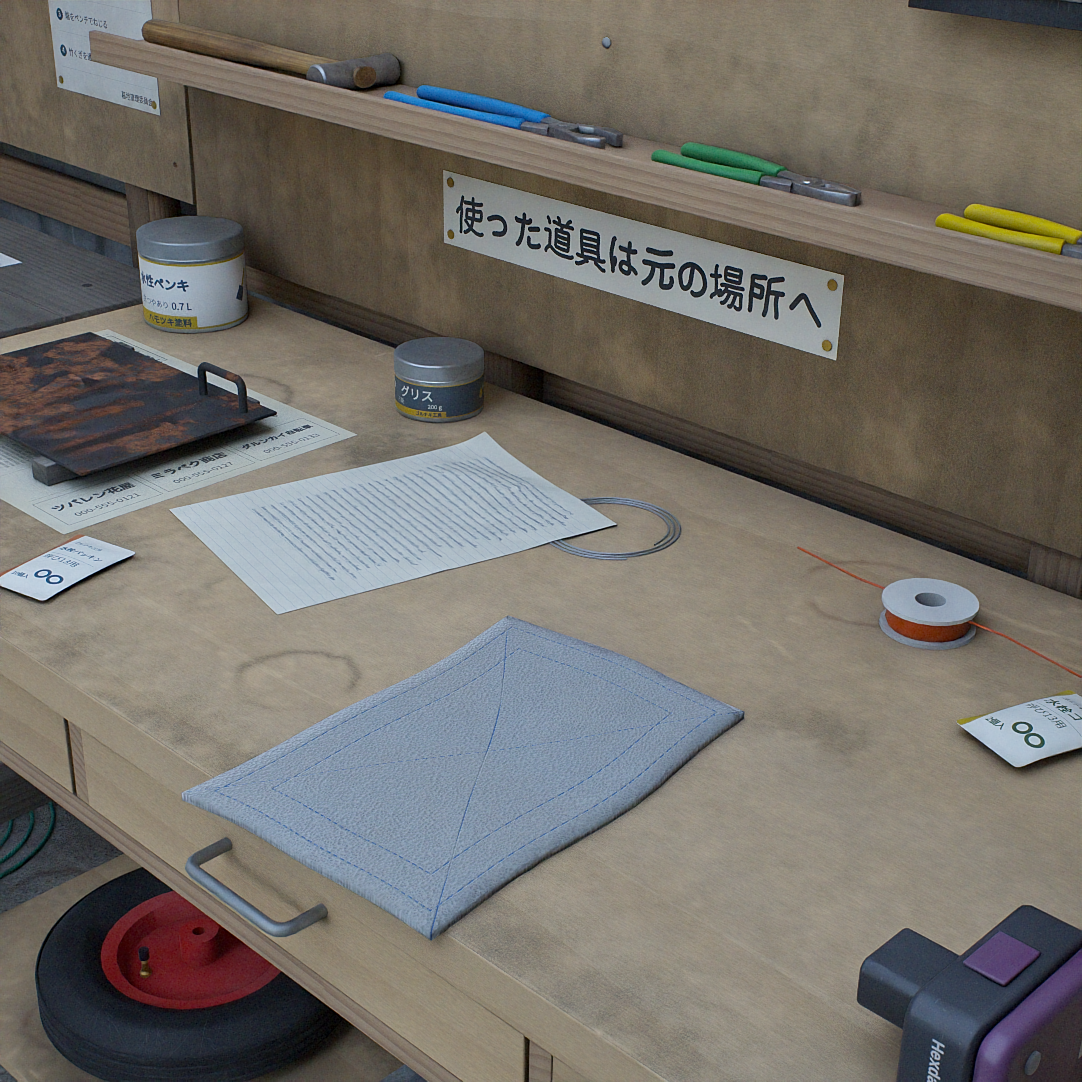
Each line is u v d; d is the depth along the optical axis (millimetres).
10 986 1867
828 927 943
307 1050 1747
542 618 1256
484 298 1662
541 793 1045
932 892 972
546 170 1357
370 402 1638
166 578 1305
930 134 1235
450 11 1535
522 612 1264
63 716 1191
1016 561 1400
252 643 1217
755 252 1414
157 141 1971
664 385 1531
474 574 1318
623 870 986
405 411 1601
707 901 961
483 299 1664
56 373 1633
